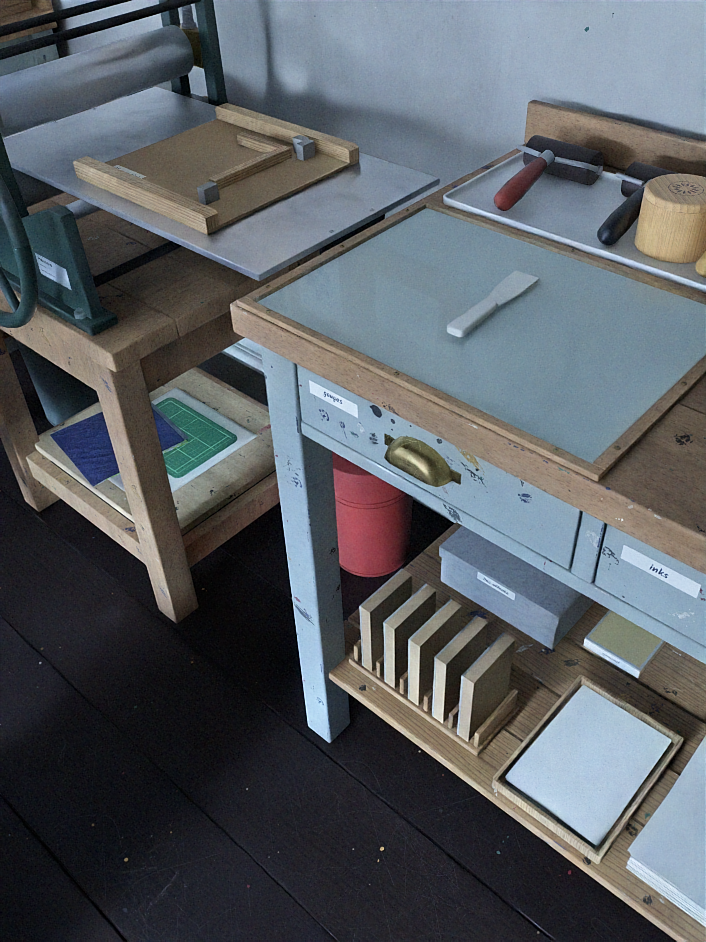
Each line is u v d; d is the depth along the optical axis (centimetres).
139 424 145.4
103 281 136.4
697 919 112.7
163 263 152.5
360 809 146.7
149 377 144.6
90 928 134.0
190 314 140.5
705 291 96.5
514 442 79.4
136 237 160.1
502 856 140.0
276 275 151.4
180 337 145.9
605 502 75.2
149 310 141.0
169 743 157.2
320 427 105.0
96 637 175.5
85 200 127.3
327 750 155.0
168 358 146.0
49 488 193.1
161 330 137.4
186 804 148.4
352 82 152.5
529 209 113.4
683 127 117.6
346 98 155.3
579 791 124.5
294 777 151.4
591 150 115.6
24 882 139.6
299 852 141.6
